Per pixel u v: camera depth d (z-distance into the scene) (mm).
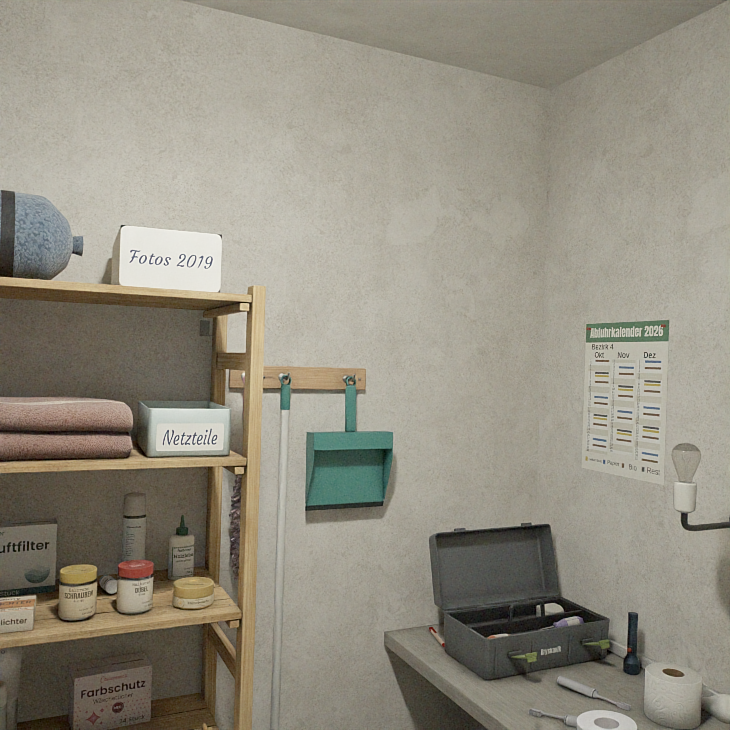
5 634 1337
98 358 1721
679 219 1812
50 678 1688
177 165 1791
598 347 2054
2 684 1503
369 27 1899
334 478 1947
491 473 2210
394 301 2057
